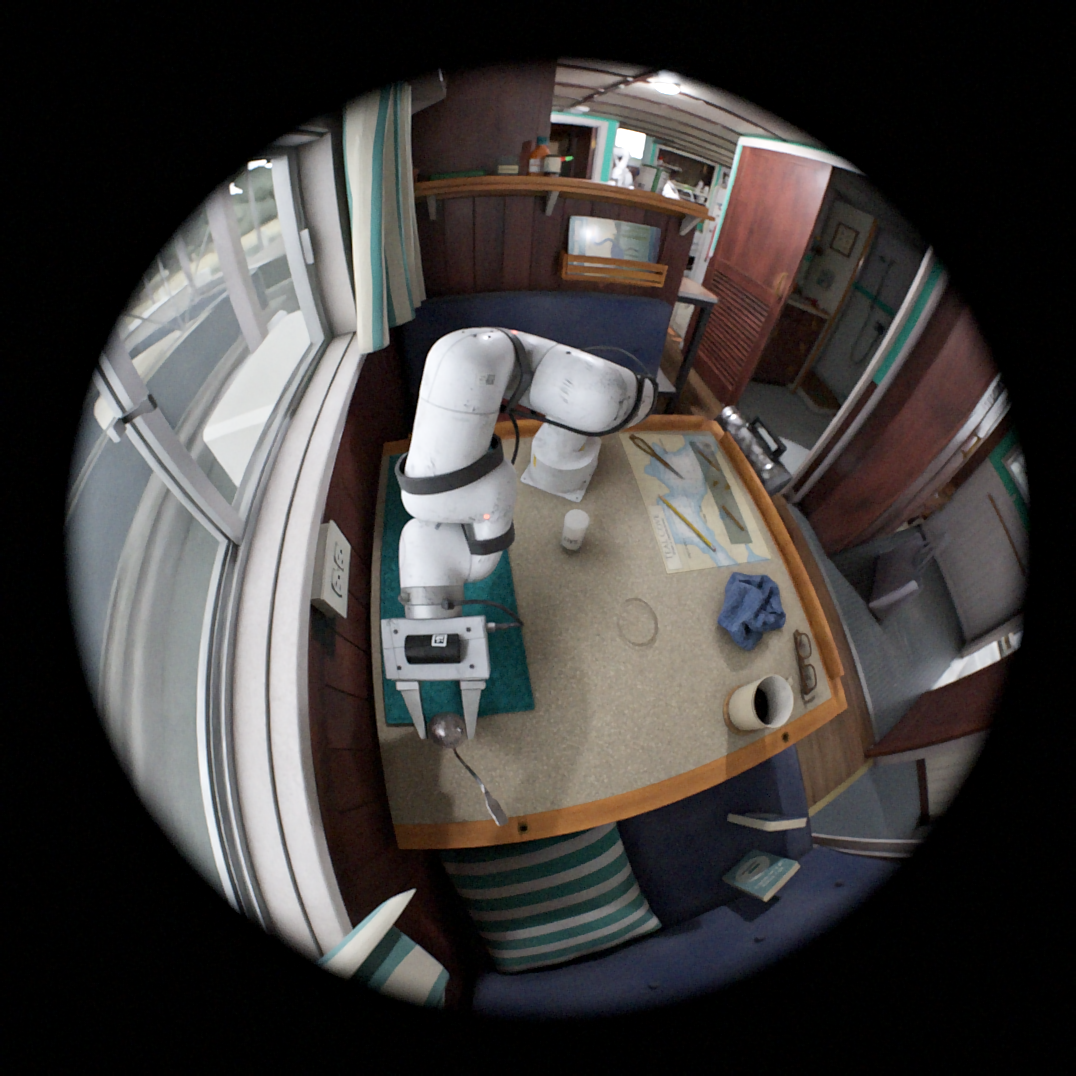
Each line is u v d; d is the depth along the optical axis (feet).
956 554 4.894
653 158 7.234
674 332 9.037
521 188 2.005
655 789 1.461
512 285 3.195
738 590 1.933
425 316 3.033
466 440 1.029
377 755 1.546
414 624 1.281
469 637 1.300
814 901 0.988
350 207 1.141
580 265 2.922
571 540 1.977
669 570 2.128
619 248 2.846
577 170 7.065
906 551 4.427
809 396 7.978
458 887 1.458
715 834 1.899
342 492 1.778
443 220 2.381
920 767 2.920
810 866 1.419
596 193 2.112
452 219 2.384
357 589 1.855
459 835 1.278
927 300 1.856
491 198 2.265
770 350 7.022
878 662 4.213
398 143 0.887
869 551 5.488
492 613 1.898
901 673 4.072
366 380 2.200
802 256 3.616
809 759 3.455
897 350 2.750
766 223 3.949
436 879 1.588
